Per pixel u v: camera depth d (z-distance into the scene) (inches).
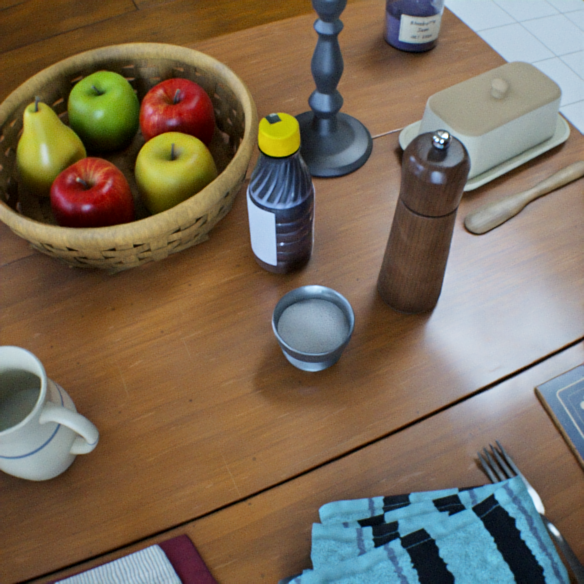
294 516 18.59
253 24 83.27
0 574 17.37
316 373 21.28
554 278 23.34
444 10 33.42
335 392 20.88
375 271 23.58
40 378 18.77
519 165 26.65
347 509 18.34
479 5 33.78
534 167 26.60
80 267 23.79
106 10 86.44
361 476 19.27
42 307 22.79
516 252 24.03
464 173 17.65
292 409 20.56
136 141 27.41
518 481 16.71
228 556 17.92
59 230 21.00
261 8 85.54
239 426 20.24
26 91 25.64
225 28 82.81
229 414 20.47
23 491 18.92
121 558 17.67
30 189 24.62
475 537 15.88
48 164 23.62
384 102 28.89
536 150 26.54
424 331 22.13
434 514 17.06
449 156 17.63
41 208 25.38
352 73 30.10
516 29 32.50
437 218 18.82
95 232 20.95
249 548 18.05
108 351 21.78
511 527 15.88
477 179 25.62
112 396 20.82
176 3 86.78
